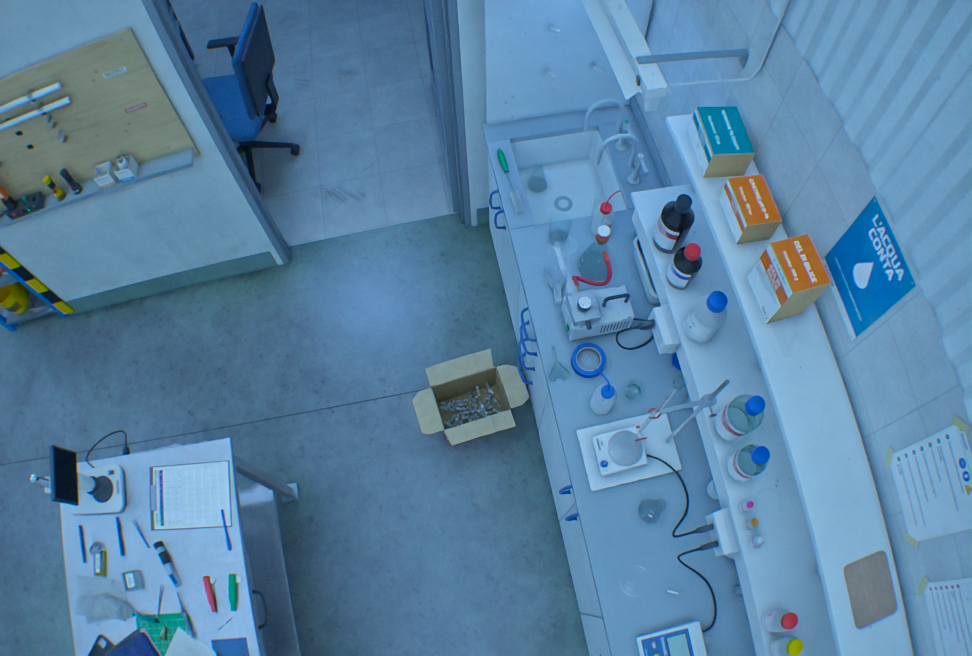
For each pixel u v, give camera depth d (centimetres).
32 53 168.8
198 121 225.9
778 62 144.3
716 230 160.3
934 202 101.7
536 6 201.9
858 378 139.5
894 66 102.5
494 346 316.0
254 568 254.7
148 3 170.2
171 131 224.6
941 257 103.1
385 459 295.8
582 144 264.3
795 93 141.0
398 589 273.5
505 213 239.2
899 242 115.3
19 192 224.0
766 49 146.6
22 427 299.9
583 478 202.8
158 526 200.7
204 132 232.2
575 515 209.5
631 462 198.3
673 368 216.0
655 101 157.2
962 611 102.9
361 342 317.4
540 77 234.9
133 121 213.3
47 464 292.4
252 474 237.5
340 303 325.4
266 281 330.7
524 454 296.1
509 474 292.8
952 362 104.4
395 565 277.6
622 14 163.3
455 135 275.1
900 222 113.7
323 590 273.0
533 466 294.0
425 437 299.6
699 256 181.3
